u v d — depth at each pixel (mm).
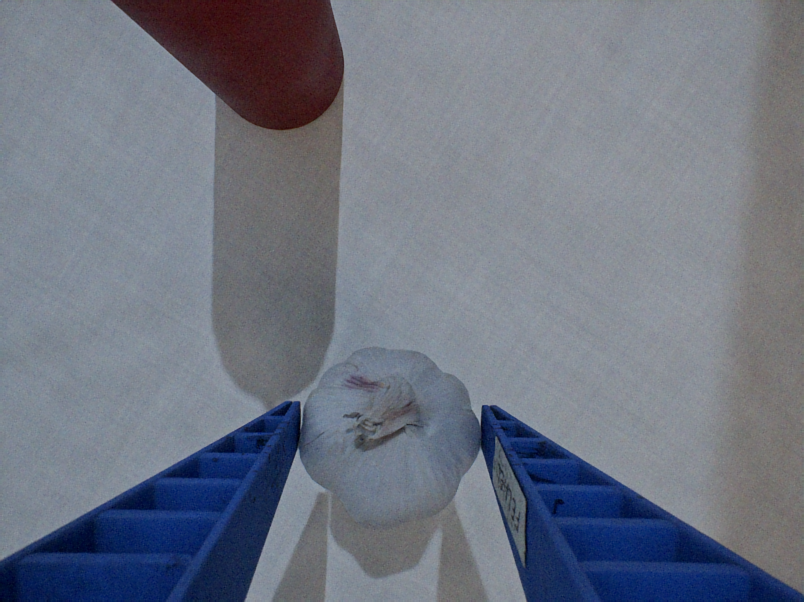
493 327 253
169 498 107
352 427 132
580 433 257
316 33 176
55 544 87
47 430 255
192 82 243
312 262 249
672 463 259
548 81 244
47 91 242
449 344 253
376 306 251
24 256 248
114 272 249
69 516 258
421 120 245
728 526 261
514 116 245
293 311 251
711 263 251
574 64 243
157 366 253
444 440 145
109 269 249
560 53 243
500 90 244
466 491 259
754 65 244
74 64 242
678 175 248
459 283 251
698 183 248
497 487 134
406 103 244
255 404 255
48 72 242
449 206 248
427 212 248
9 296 250
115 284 250
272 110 210
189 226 248
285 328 252
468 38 242
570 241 250
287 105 208
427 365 157
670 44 243
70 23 240
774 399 256
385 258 250
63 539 88
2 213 247
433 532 260
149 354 252
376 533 260
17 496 257
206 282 250
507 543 261
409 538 261
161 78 242
